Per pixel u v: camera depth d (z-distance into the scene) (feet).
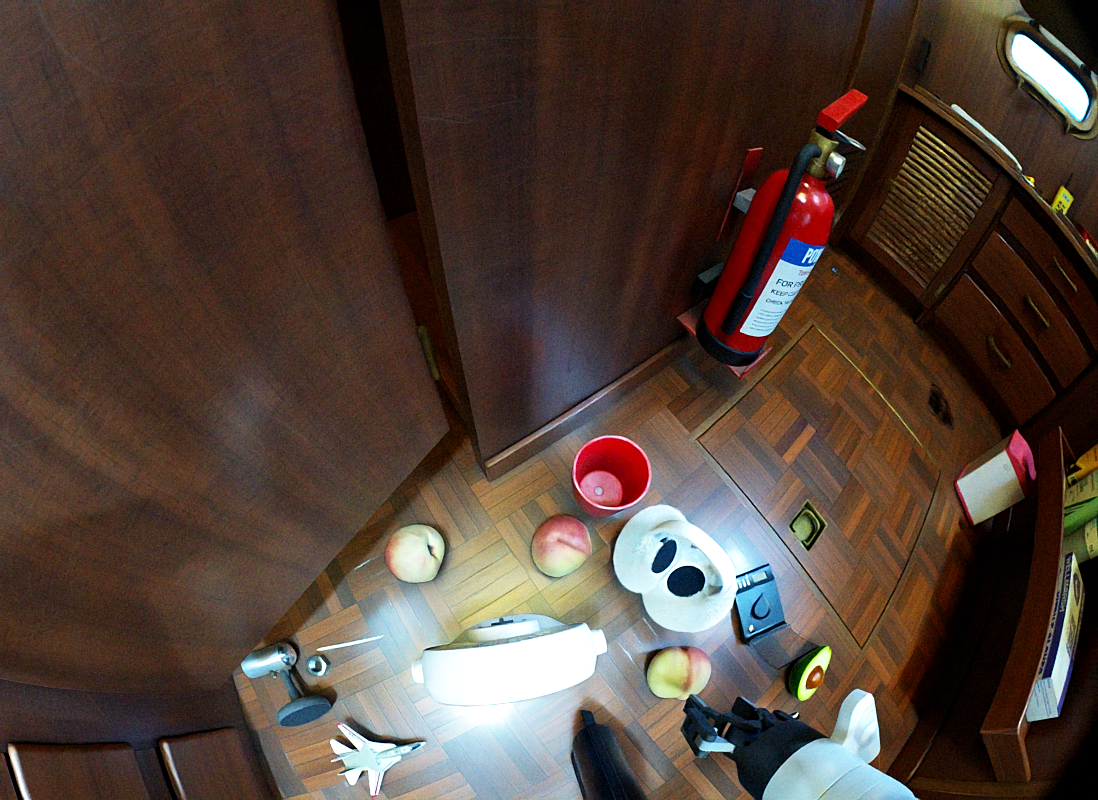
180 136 0.332
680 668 1.188
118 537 0.473
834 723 1.004
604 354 1.682
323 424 0.907
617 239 1.121
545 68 0.584
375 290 0.839
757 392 2.165
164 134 0.310
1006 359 1.513
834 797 0.266
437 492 1.908
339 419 0.952
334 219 0.646
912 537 1.484
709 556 1.171
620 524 1.782
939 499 1.570
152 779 0.465
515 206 0.819
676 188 1.087
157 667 0.623
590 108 0.707
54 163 0.191
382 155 2.123
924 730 0.673
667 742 1.160
